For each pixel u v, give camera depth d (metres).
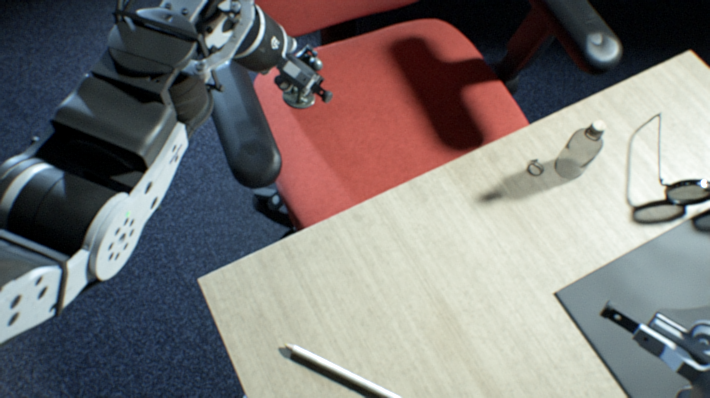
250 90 0.793
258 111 0.776
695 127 0.776
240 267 0.672
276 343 0.631
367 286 0.663
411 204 0.715
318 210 0.928
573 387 0.613
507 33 1.831
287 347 0.623
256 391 0.607
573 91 1.723
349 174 0.957
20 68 1.736
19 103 1.675
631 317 0.360
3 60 1.750
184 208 1.520
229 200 1.533
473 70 1.068
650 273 0.673
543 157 0.750
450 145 0.988
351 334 0.636
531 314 0.650
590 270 0.676
